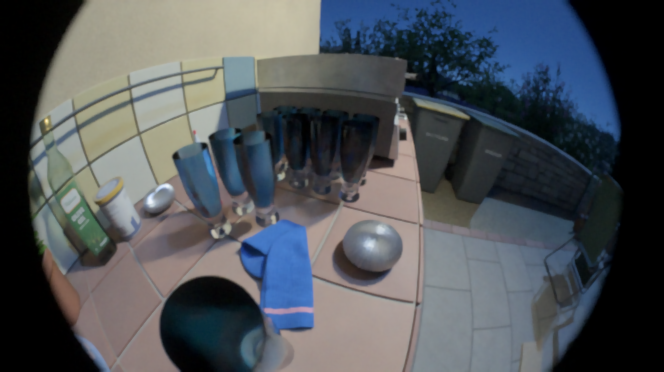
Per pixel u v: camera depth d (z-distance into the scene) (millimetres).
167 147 355
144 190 304
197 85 390
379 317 166
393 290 197
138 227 221
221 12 350
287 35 696
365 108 435
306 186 390
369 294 197
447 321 699
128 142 241
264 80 491
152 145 310
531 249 955
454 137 1423
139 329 86
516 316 512
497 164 1328
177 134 377
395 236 235
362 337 146
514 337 385
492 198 1736
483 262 1012
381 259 207
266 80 488
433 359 512
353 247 223
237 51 486
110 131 187
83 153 125
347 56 382
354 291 202
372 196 368
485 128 1236
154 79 240
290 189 379
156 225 250
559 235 929
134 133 252
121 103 197
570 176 1086
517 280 757
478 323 613
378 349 131
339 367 115
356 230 245
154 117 296
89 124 128
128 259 165
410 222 307
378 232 240
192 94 386
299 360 121
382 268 207
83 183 130
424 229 1391
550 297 433
